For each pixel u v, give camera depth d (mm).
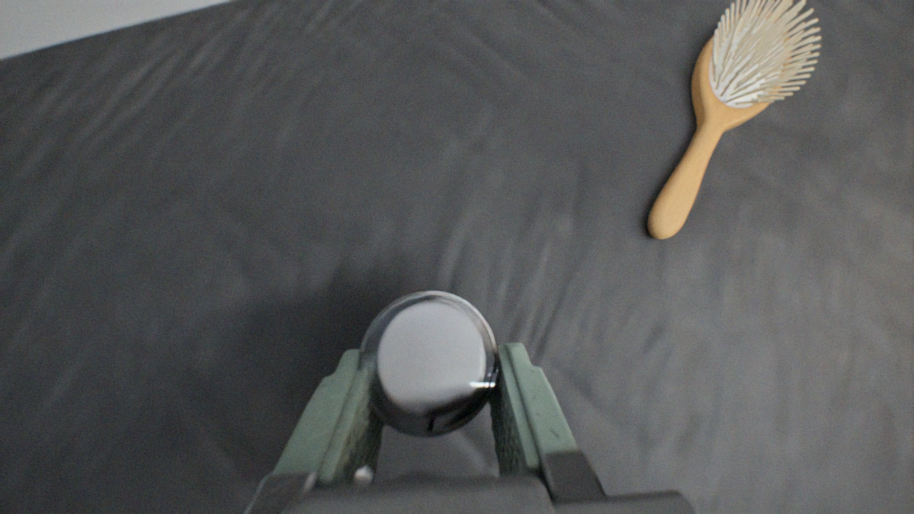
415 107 250
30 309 206
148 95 247
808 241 232
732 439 199
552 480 60
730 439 199
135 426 192
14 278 211
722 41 256
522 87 257
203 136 240
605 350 210
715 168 244
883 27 284
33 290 209
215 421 194
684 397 204
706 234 231
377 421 102
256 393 198
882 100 264
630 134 250
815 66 271
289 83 253
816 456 198
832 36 279
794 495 192
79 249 217
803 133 254
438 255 222
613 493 190
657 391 205
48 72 250
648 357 209
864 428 202
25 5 228
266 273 216
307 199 230
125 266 215
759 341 214
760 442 199
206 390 198
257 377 200
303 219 226
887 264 229
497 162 241
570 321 214
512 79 259
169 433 191
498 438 96
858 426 202
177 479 186
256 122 244
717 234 231
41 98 244
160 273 214
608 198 236
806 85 266
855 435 201
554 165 241
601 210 234
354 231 225
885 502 192
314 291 214
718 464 195
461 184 236
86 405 194
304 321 209
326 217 227
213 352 203
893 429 202
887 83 269
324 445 67
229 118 244
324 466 64
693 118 255
